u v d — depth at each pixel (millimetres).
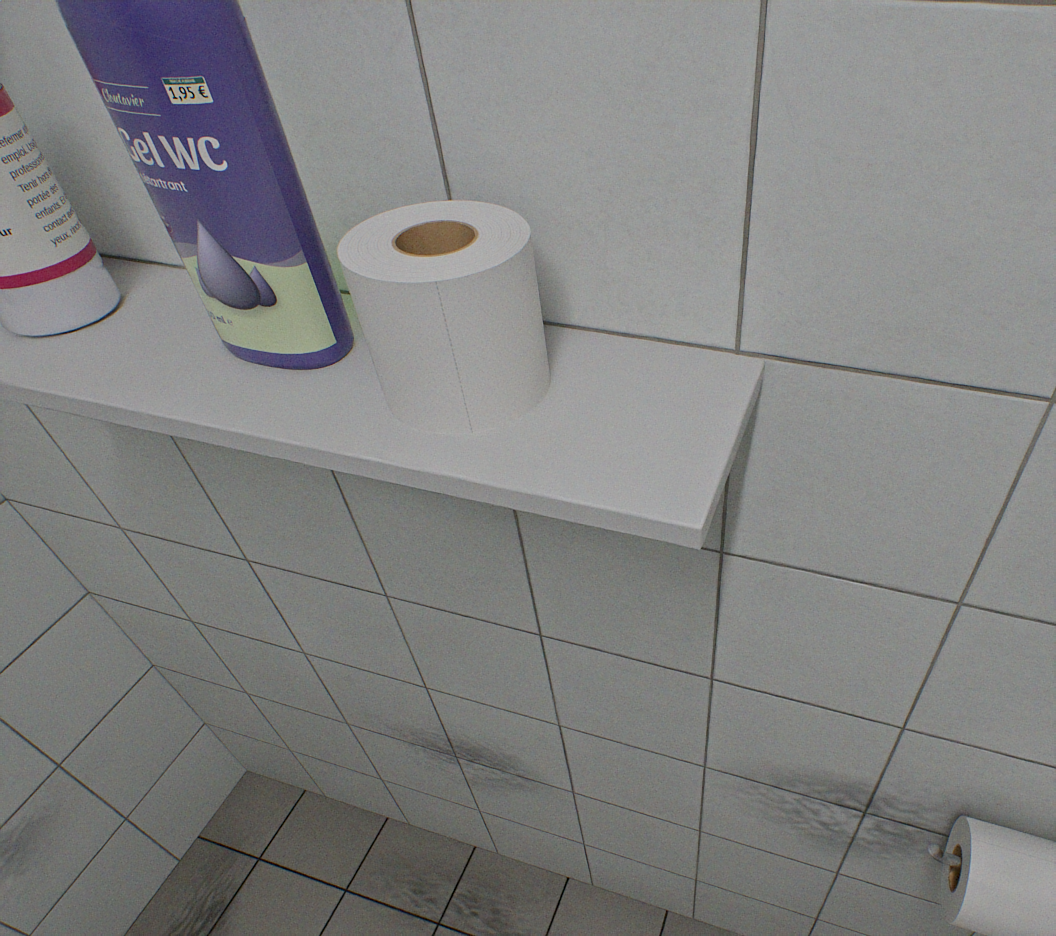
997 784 757
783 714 789
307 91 460
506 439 437
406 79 436
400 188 488
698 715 844
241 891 1406
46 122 538
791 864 1054
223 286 450
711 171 419
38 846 1156
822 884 1070
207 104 374
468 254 393
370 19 418
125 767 1281
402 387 425
